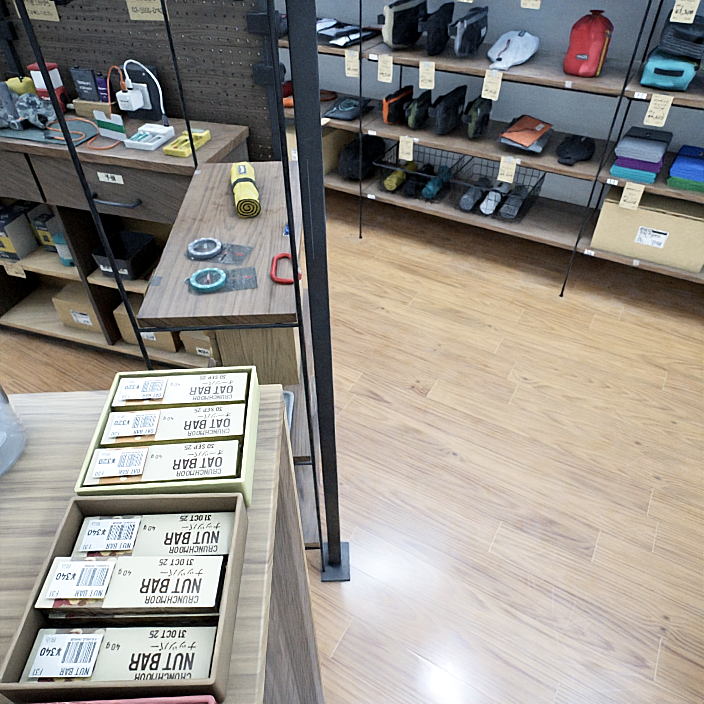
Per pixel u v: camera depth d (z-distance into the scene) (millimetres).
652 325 2013
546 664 1182
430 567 1346
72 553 358
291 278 855
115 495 372
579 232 1962
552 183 2288
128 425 416
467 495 1494
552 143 2033
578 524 1426
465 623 1247
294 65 590
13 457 438
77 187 1399
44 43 1475
